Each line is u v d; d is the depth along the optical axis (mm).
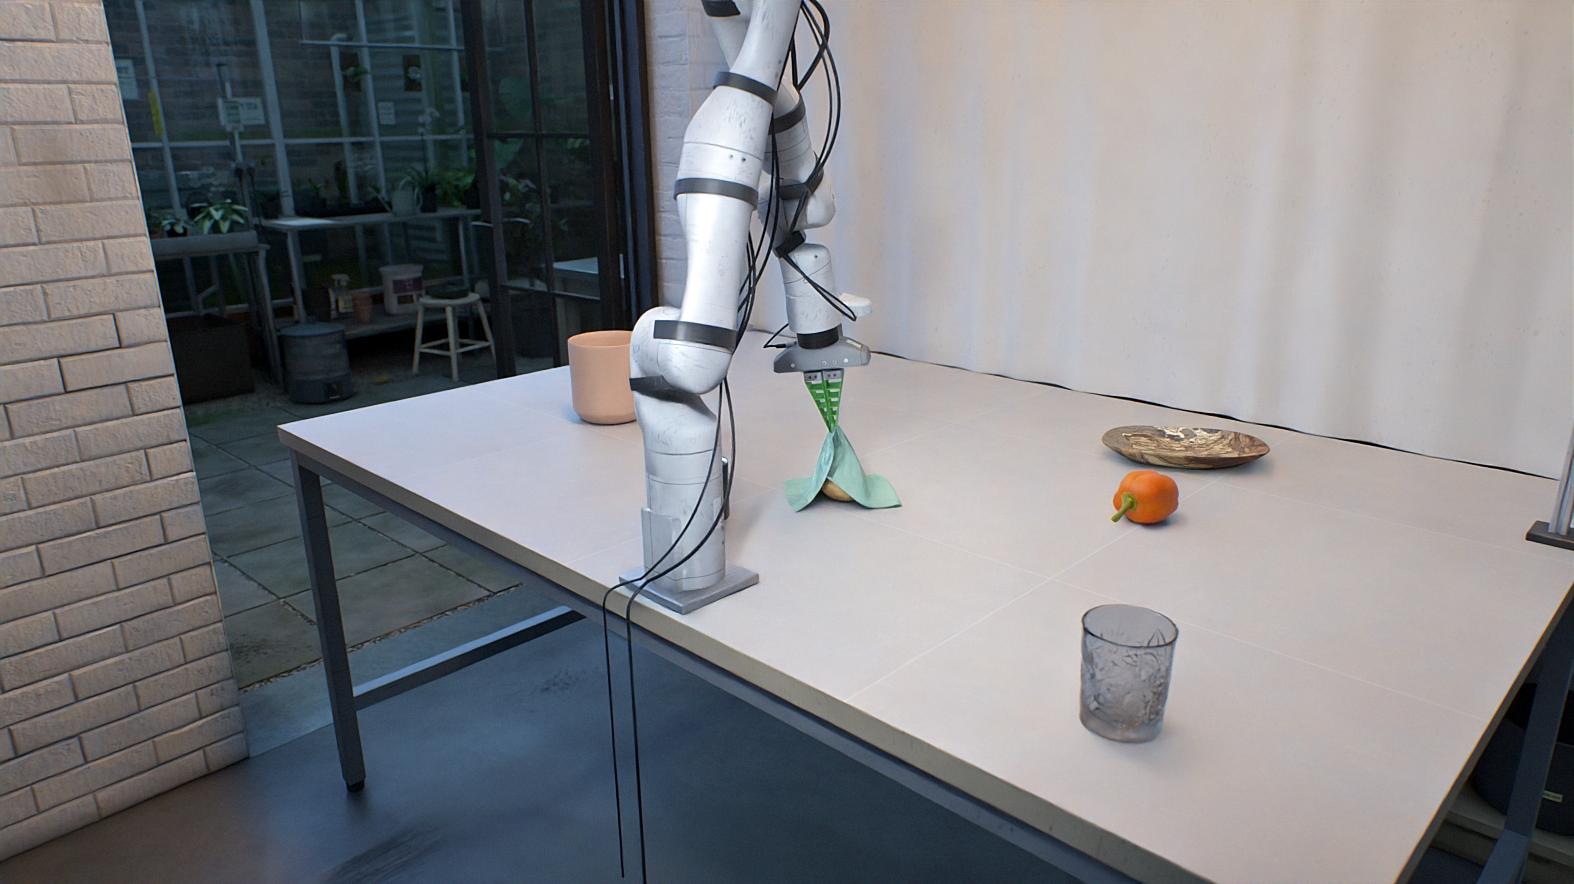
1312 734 973
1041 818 893
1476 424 1684
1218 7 1812
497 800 2192
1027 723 996
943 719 1004
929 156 2292
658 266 3146
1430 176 1651
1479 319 1647
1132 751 950
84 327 1950
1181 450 1752
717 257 1151
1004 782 913
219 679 2266
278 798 2209
